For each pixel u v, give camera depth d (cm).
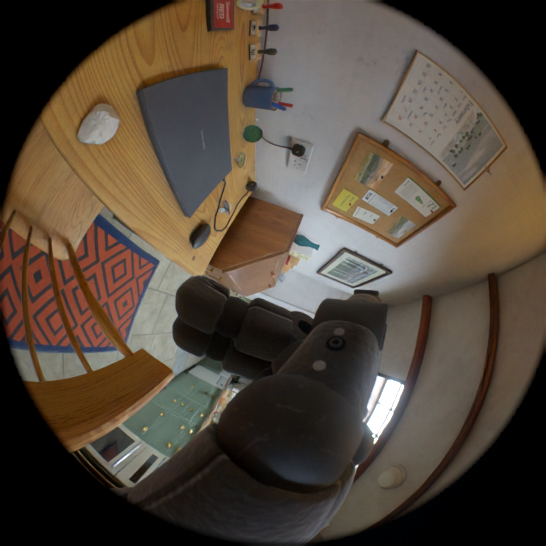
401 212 55.8
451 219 41.5
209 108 21.5
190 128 21.1
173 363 192.4
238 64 18.1
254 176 70.9
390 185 48.1
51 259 9.7
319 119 38.4
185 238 41.4
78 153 5.4
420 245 65.8
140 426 60.8
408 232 62.8
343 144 43.7
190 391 181.8
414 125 23.7
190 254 47.2
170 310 159.2
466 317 56.7
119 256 72.9
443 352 65.5
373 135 35.3
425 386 64.2
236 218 83.1
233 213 66.6
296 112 38.5
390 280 112.2
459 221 38.9
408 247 72.3
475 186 22.5
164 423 87.4
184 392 170.3
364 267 110.8
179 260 42.2
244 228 81.5
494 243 27.9
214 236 59.3
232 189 56.6
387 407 100.9
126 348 17.3
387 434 59.2
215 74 15.2
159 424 80.9
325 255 121.6
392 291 127.3
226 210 56.3
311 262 142.9
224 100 23.1
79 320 41.8
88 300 16.6
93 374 7.9
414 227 58.1
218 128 28.2
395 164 39.5
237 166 51.3
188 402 151.6
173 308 165.0
